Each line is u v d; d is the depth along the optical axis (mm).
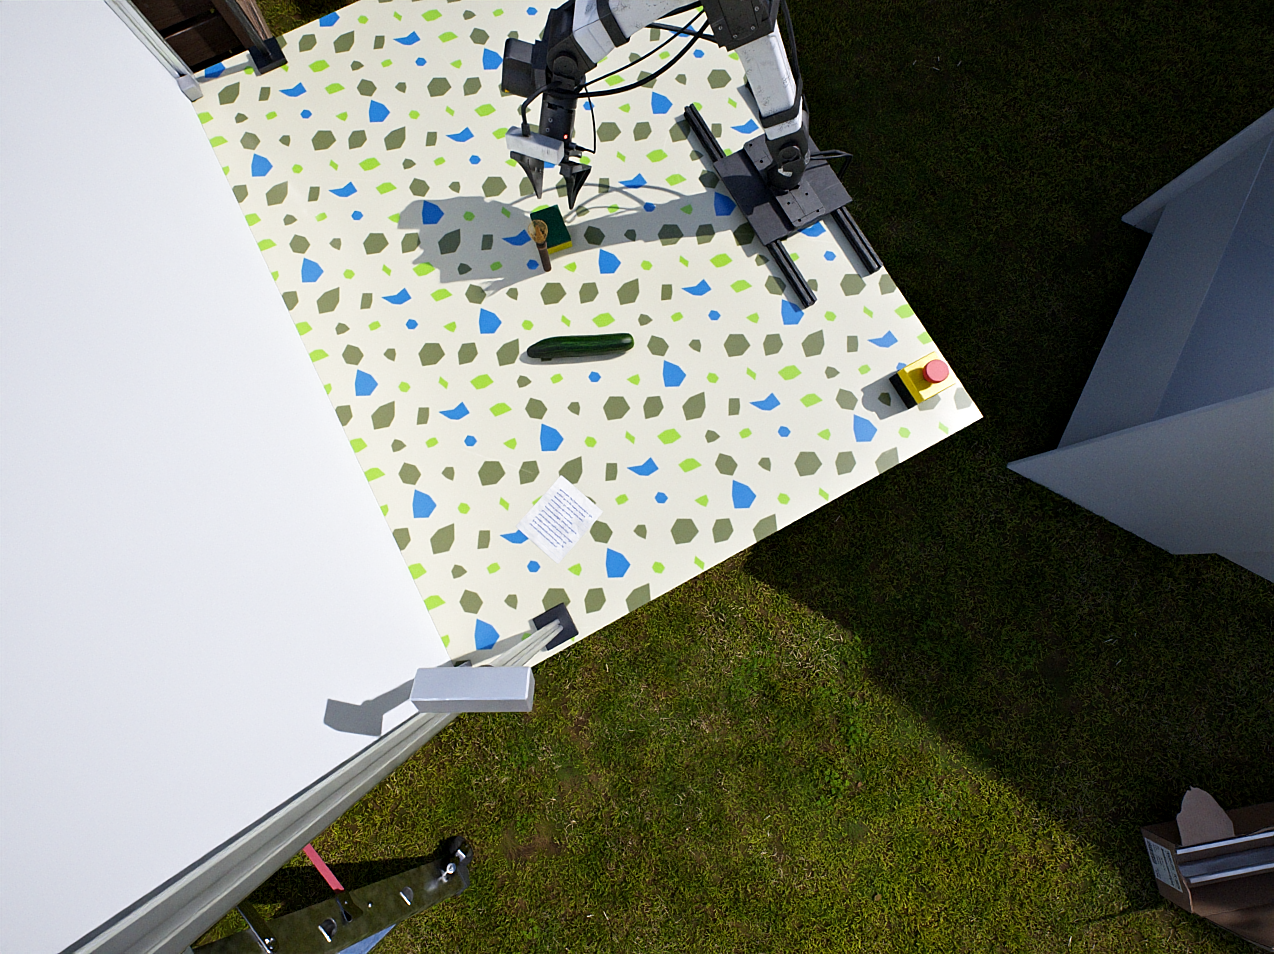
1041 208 1862
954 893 1520
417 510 973
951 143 1899
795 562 1671
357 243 1056
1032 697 1607
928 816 1551
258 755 443
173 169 860
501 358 1018
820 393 1004
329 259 1051
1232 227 1405
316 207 1069
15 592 331
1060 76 1938
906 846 1537
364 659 670
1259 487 1239
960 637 1637
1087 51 1960
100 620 373
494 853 1545
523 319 1030
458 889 1443
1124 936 1504
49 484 388
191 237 800
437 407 1003
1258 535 1388
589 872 1538
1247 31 1971
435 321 1030
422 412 1002
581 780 1577
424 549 962
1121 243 1840
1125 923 1513
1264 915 1381
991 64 1947
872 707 1606
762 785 1573
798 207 1025
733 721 1601
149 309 610
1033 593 1657
